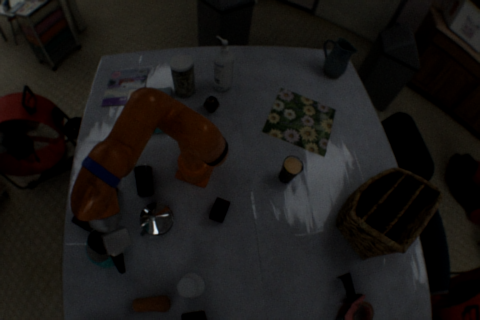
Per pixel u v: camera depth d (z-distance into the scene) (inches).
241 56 50.95
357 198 33.03
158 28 98.58
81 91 79.95
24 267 51.17
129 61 48.26
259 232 34.75
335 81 50.19
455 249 63.34
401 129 48.17
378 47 70.67
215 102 41.68
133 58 48.74
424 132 85.03
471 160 64.35
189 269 31.68
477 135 88.45
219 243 33.66
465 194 66.92
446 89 82.37
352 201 32.96
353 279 32.32
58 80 82.02
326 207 37.24
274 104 45.41
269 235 34.71
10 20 78.33
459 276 50.10
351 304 28.48
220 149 23.85
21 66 85.62
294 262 33.15
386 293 31.33
